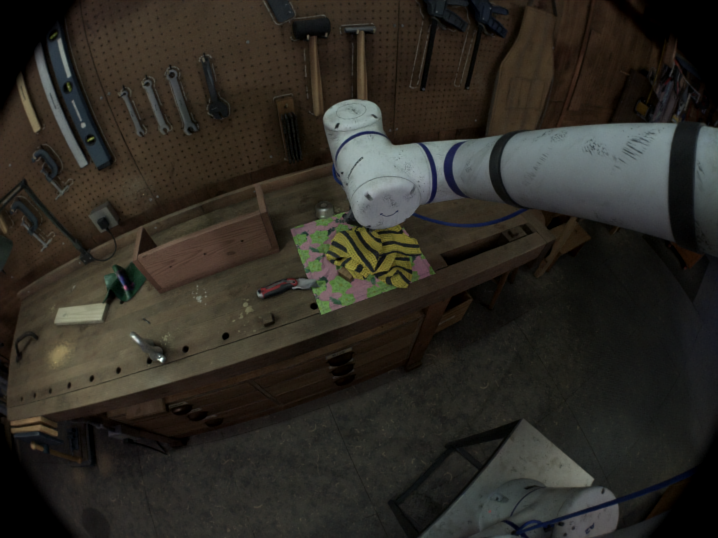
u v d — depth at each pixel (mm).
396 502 979
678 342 1393
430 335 1194
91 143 562
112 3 317
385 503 1073
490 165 283
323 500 1083
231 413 1067
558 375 1403
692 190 84
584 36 870
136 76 524
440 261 802
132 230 853
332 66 762
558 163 194
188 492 1040
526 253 830
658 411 1123
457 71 908
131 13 377
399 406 1370
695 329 1426
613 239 2074
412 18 699
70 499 782
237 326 686
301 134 913
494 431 743
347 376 1192
